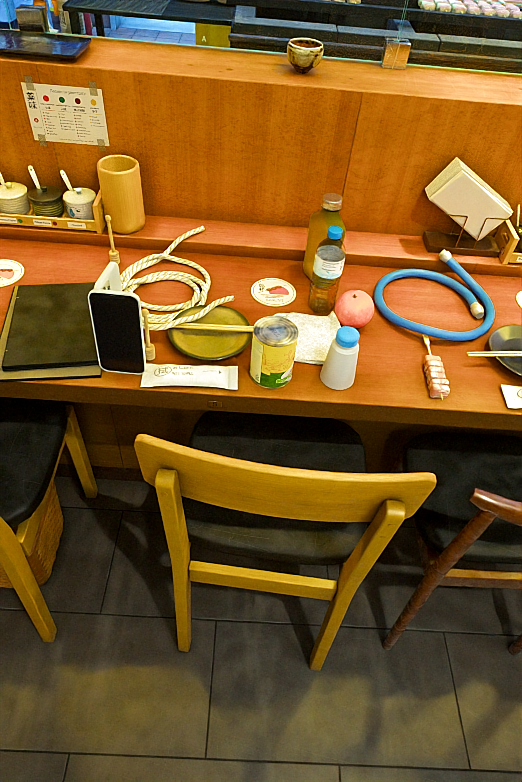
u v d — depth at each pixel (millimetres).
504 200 1149
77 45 1041
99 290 818
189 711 1238
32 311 990
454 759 1211
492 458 1238
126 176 1069
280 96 1027
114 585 1420
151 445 733
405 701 1283
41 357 914
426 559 1125
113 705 1235
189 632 1268
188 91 1024
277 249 1172
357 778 1175
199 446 1192
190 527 1063
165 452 735
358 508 792
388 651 1357
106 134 1088
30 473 1115
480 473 1207
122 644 1324
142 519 1553
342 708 1264
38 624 1241
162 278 1104
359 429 1394
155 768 1161
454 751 1222
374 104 1033
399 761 1201
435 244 1194
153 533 1526
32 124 1077
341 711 1260
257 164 1127
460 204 1115
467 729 1253
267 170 1136
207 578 1081
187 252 1184
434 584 1097
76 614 1364
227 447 1194
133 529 1530
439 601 1452
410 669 1332
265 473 716
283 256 1185
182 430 1417
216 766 1171
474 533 930
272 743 1207
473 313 1094
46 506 1338
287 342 864
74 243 1174
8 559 1027
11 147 1114
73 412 1317
